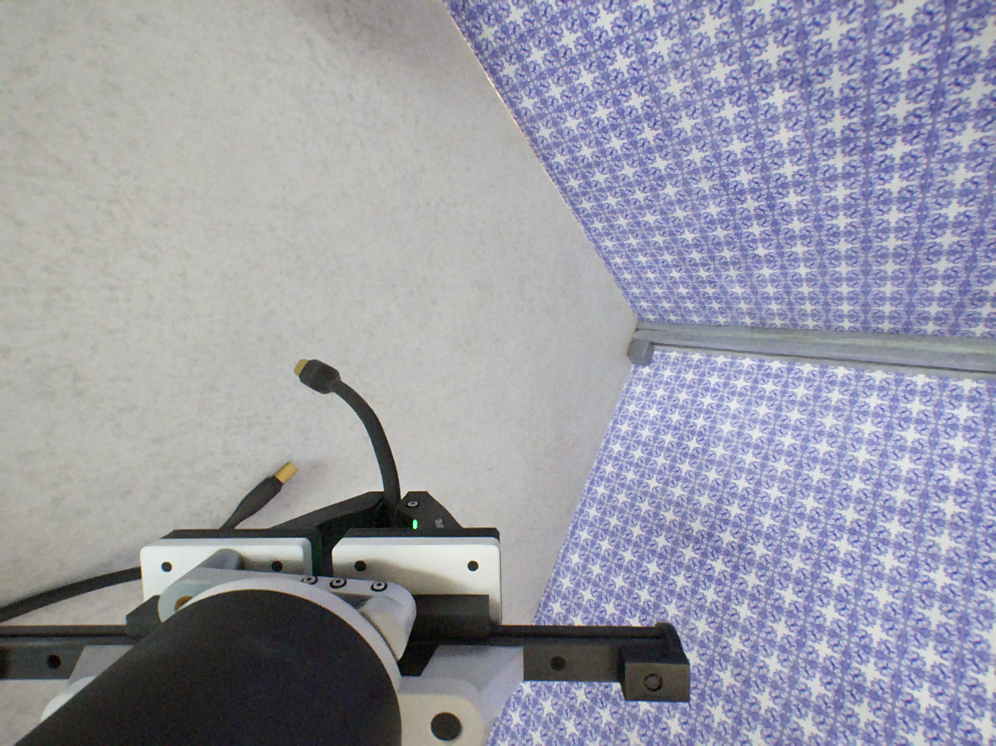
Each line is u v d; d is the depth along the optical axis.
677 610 0.455
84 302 0.217
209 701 0.058
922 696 0.337
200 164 0.243
